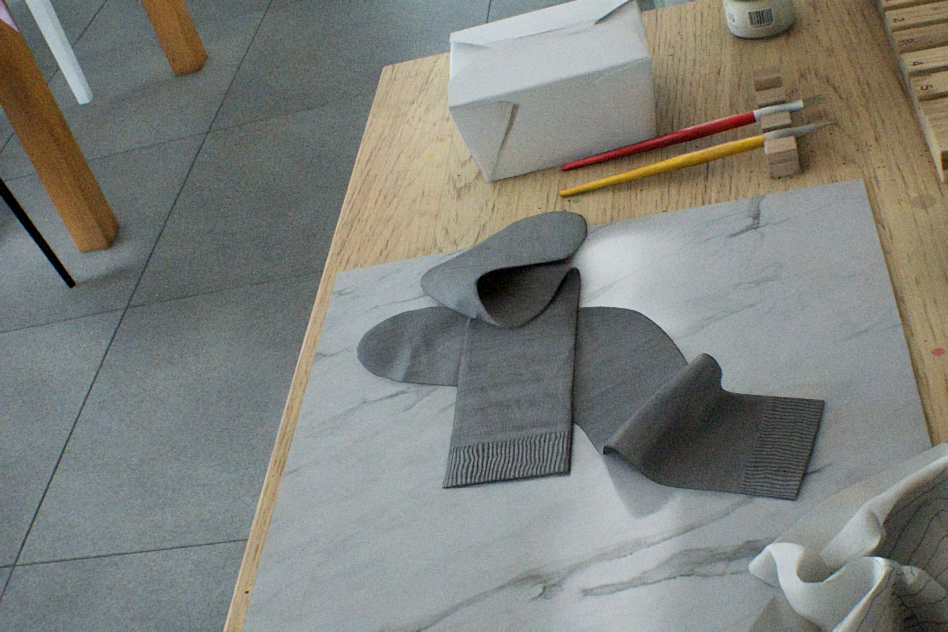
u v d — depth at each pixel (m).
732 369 0.636
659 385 0.638
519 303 0.713
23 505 1.954
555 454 0.622
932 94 0.744
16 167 2.938
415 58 2.766
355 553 0.611
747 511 0.564
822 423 0.591
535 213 0.792
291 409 0.711
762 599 0.525
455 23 2.849
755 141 0.758
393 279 0.777
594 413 0.636
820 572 0.482
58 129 2.371
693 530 0.564
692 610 0.531
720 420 0.608
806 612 0.485
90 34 3.486
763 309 0.664
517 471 0.620
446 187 0.844
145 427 2.021
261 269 2.283
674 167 0.773
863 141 0.756
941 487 0.495
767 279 0.681
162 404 2.055
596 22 0.817
